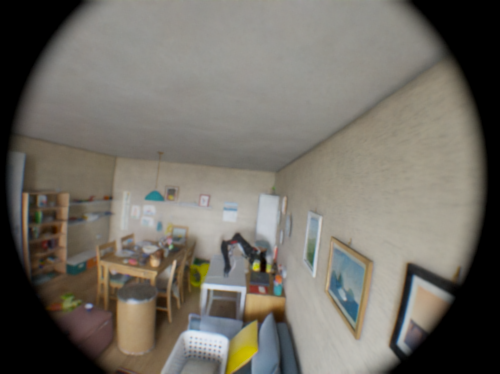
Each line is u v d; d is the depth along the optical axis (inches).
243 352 55.91
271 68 25.15
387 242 25.25
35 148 106.83
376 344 22.97
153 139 82.96
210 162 156.74
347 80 25.51
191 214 183.23
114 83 32.63
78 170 144.69
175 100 38.86
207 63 25.36
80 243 150.84
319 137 54.66
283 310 83.40
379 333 23.04
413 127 22.34
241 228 180.86
